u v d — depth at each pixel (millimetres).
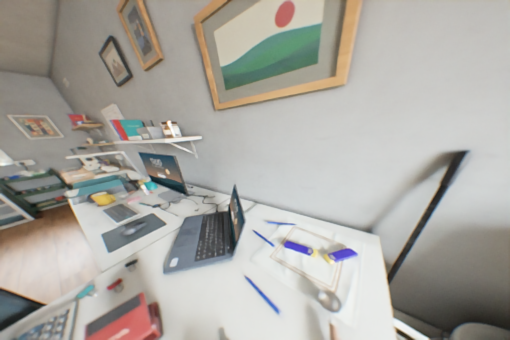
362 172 476
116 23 753
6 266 1220
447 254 462
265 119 569
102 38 886
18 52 1435
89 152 2461
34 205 2088
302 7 353
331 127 460
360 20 324
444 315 574
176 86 746
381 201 489
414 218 461
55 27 1156
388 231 527
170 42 630
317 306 338
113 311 304
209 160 920
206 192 1029
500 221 362
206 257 478
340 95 408
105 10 749
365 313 319
